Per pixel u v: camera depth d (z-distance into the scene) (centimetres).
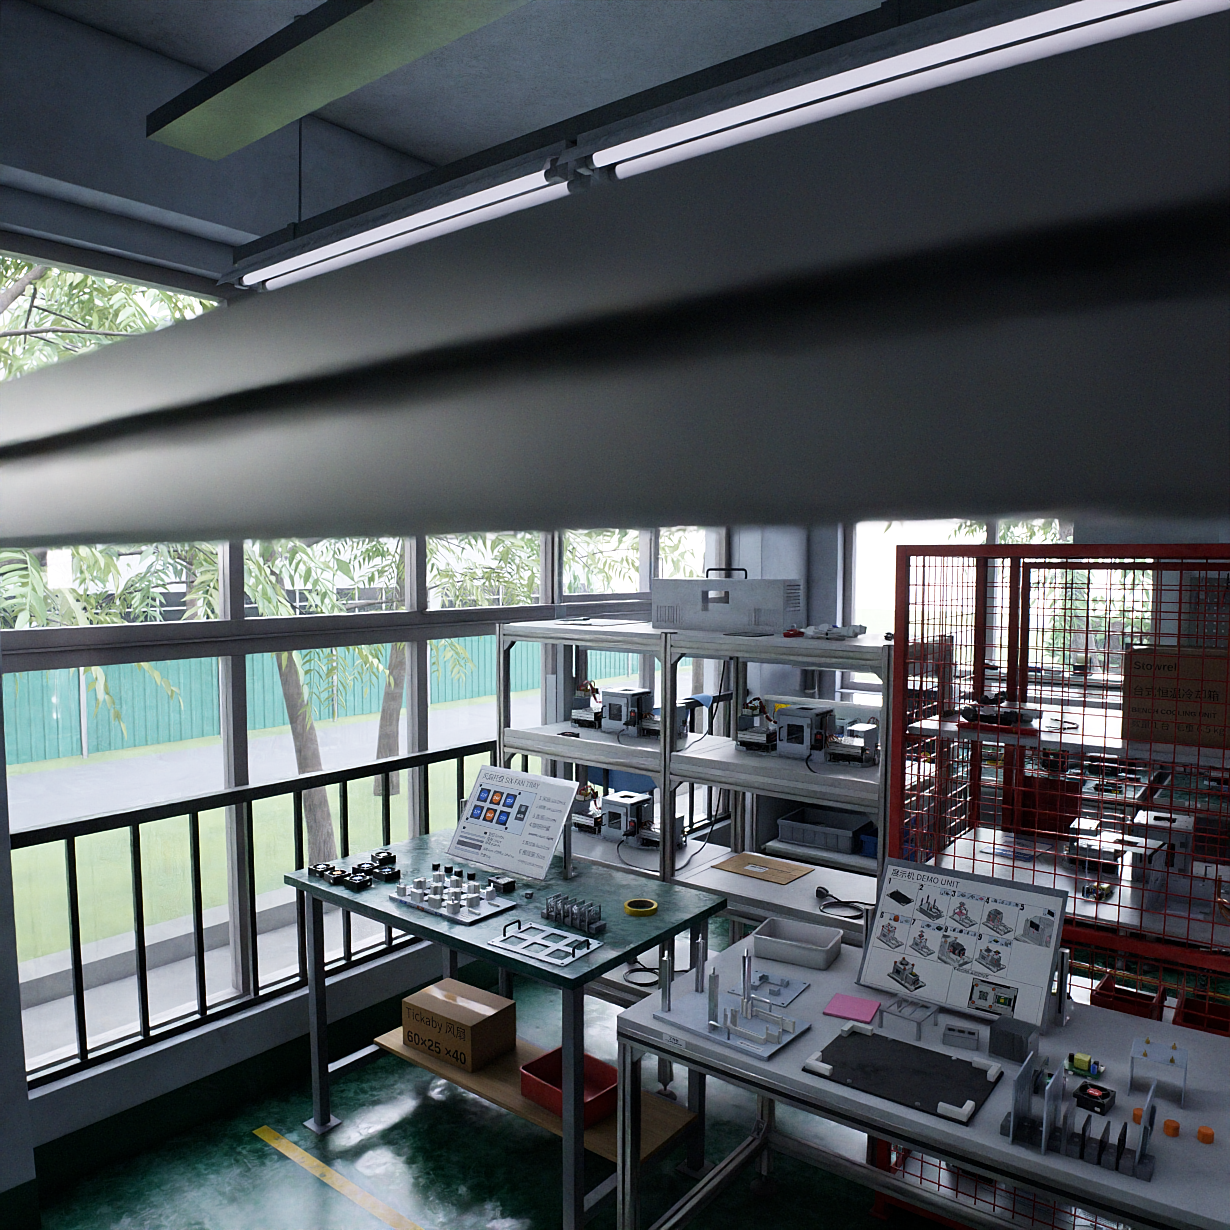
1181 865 242.6
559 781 303.9
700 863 337.7
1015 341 8.0
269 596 601.9
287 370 14.6
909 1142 171.8
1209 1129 161.6
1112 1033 202.2
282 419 16.9
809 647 278.0
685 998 219.8
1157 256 8.4
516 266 11.6
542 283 11.3
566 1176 232.8
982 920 218.7
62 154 242.4
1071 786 290.2
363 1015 351.6
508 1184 272.7
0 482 22.3
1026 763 483.7
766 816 565.0
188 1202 260.2
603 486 10.9
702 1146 279.6
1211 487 7.2
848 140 8.9
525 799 307.6
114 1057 271.1
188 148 247.8
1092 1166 155.8
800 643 279.7
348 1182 271.9
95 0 233.8
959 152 8.2
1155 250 8.4
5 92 230.1
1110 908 229.5
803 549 589.4
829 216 9.0
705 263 9.9
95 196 254.2
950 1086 181.5
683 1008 214.7
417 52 202.0
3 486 22.2
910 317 9.8
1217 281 8.1
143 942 278.1
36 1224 245.2
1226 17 6.9
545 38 258.1
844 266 9.1
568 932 250.1
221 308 15.8
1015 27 133.3
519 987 405.8
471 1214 259.1
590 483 11.0
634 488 10.6
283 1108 309.9
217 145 246.5
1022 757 296.7
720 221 9.8
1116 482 7.6
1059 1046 197.2
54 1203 256.6
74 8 236.9
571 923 254.3
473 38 257.8
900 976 222.2
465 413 12.2
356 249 242.9
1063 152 7.7
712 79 167.6
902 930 227.4
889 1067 189.1
